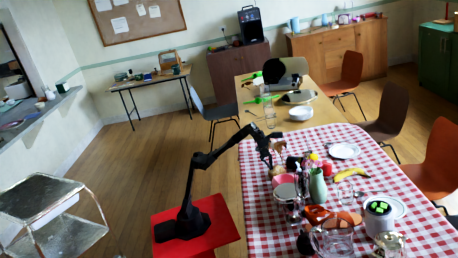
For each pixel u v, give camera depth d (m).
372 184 1.724
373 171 1.814
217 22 5.056
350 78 3.836
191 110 5.462
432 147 2.183
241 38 5.159
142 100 5.524
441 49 3.805
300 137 2.309
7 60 7.193
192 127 4.811
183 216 1.769
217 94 5.021
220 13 5.006
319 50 4.779
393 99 2.719
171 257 1.666
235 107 3.910
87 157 4.616
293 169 1.988
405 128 3.585
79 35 5.088
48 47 4.545
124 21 5.007
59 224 2.619
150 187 3.571
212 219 1.856
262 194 1.825
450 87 3.779
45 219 2.126
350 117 4.071
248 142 2.376
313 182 1.626
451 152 2.010
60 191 2.242
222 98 5.049
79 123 4.935
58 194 2.211
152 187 3.563
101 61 5.252
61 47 4.877
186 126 4.891
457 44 3.518
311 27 5.087
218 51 4.861
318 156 2.060
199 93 5.498
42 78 4.235
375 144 2.022
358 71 3.686
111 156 4.485
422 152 3.142
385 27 4.678
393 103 2.719
